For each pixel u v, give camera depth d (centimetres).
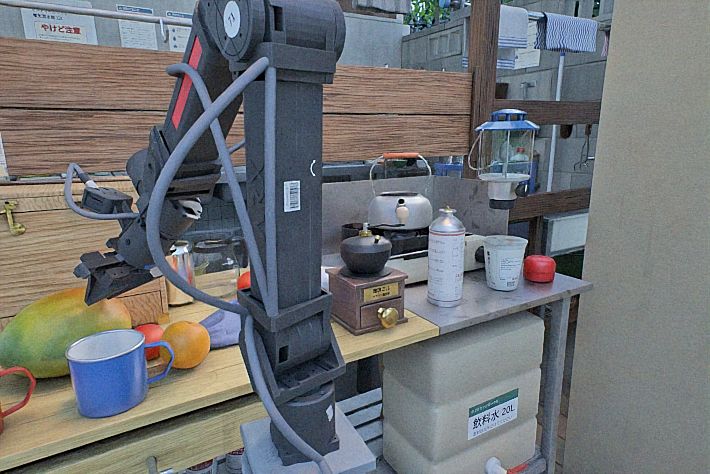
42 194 68.7
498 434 100.8
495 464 99.6
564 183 280.6
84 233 72.4
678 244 101.4
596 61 255.1
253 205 37.8
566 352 225.6
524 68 295.0
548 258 100.8
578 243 216.5
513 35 174.6
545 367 211.5
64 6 85.2
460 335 93.1
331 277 81.2
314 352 41.6
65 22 260.2
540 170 294.6
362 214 129.3
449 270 85.3
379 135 138.4
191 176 52.2
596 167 114.6
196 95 42.6
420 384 91.7
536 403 105.5
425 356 89.1
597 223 116.2
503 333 95.5
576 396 128.1
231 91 29.6
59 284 72.0
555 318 103.0
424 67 377.3
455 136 153.9
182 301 88.9
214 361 67.7
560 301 101.3
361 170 332.9
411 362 93.5
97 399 53.9
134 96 103.3
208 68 40.3
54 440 51.1
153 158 50.8
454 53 346.2
